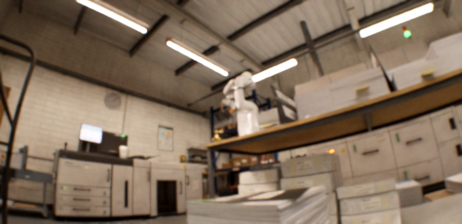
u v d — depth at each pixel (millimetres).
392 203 734
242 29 4270
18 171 1675
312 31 4373
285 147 1744
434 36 3129
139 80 4705
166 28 4086
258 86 6466
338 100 951
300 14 3869
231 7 3672
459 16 2614
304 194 528
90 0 2031
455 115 1574
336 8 3649
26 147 1851
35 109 2681
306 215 495
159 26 3816
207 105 6431
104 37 4077
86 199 2177
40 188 2396
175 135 5102
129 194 2724
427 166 1725
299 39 4701
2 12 2064
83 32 3755
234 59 5426
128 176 2813
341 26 4166
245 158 5066
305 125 1009
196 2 3500
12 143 619
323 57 5161
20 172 1694
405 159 1955
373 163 2238
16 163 1741
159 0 3093
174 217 3062
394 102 730
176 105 5208
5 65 2303
